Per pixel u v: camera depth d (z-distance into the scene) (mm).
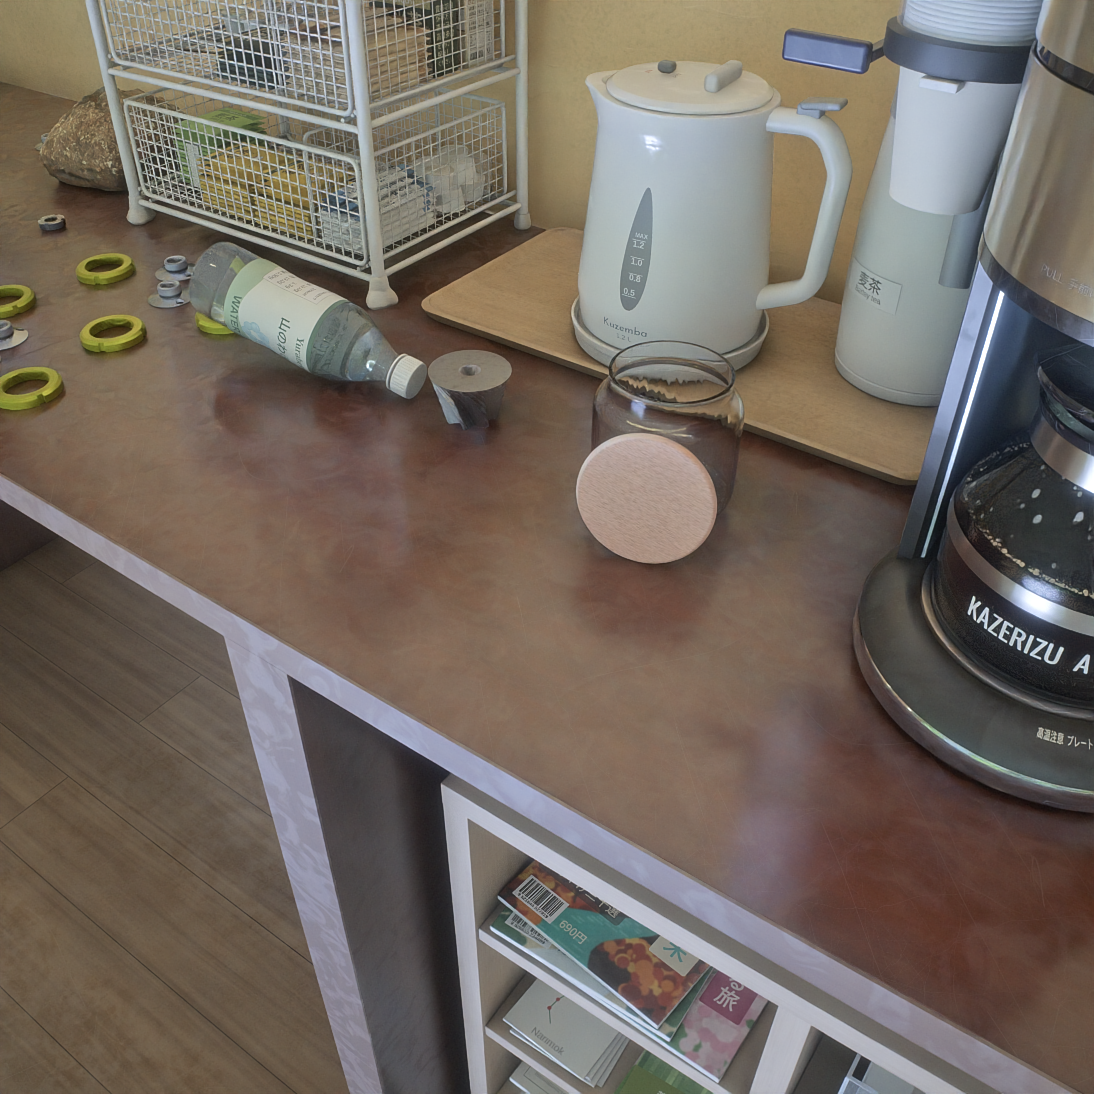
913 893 490
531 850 782
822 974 475
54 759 1801
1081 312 403
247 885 1616
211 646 2022
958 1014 443
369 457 766
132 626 2063
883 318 785
